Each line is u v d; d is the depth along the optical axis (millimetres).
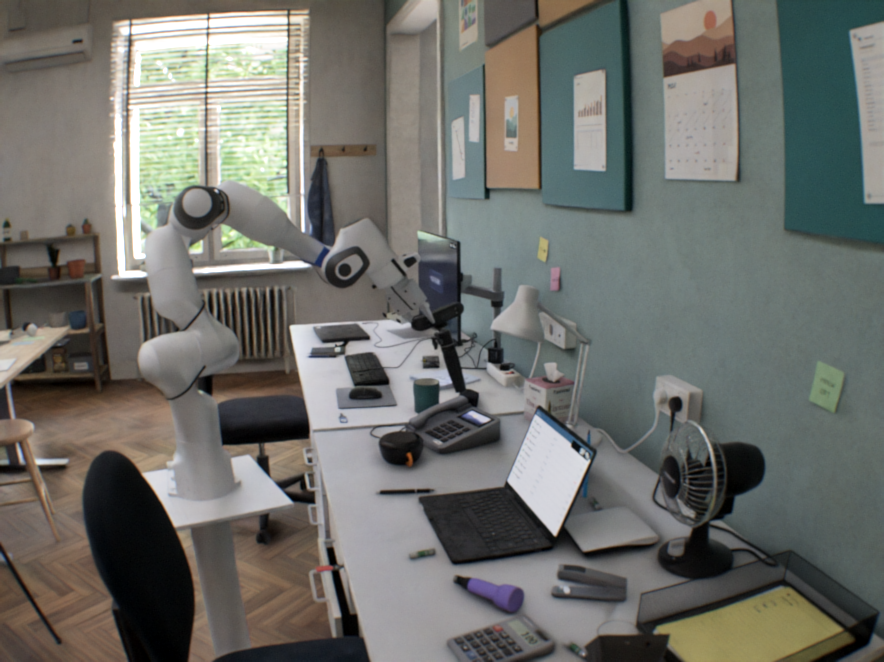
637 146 1763
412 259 1737
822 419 1145
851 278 1057
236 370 5454
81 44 4477
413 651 1018
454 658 999
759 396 1337
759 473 1176
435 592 1193
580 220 2145
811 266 1161
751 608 1052
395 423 2108
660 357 1731
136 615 832
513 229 2737
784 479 1254
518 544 1341
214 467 1551
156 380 1439
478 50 2994
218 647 1644
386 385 2501
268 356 5402
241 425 2783
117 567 844
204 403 1519
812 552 1155
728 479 1163
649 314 1775
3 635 1896
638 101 1730
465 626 1086
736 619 1027
